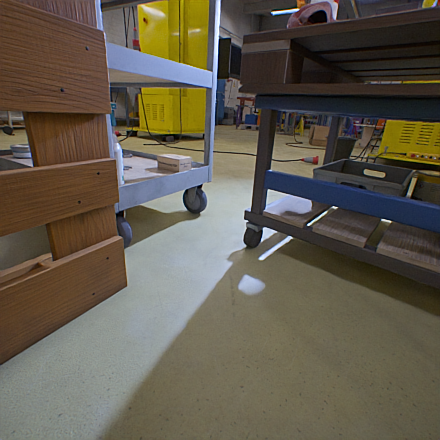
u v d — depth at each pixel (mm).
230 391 439
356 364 503
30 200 433
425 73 930
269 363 494
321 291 711
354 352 529
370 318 624
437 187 947
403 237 724
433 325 615
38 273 475
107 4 1140
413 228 792
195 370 471
